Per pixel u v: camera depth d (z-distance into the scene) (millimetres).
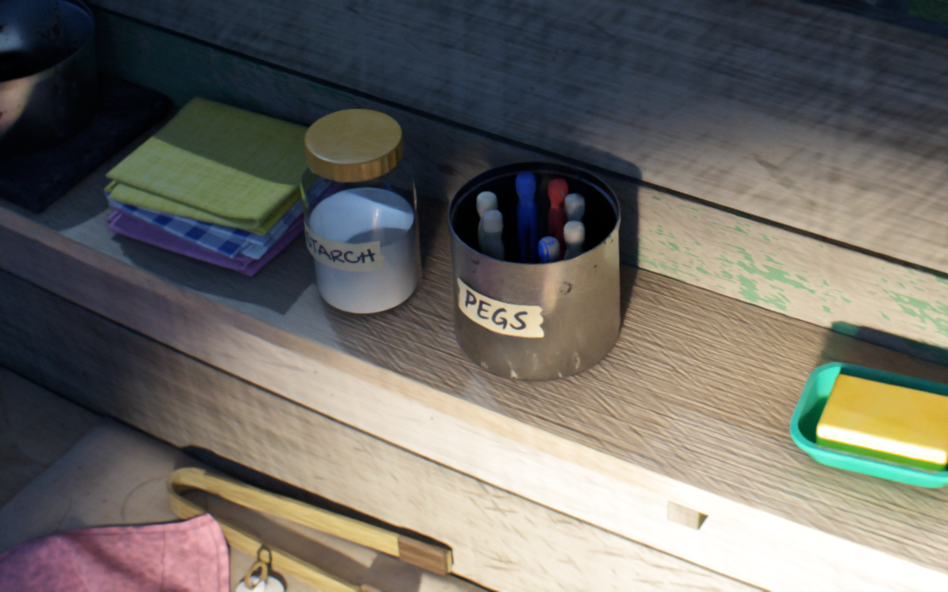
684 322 1262
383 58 1349
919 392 1147
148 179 1322
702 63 1203
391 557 1625
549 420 1170
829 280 1236
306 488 1680
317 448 1637
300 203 1344
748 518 1104
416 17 1312
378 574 1600
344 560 1614
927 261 1187
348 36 1357
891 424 1120
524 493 1514
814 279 1242
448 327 1254
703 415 1175
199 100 1417
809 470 1128
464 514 1572
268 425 1660
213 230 1301
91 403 1815
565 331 1187
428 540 1620
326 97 1402
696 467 1131
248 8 1399
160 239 1323
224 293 1282
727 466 1132
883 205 1183
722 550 1425
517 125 1313
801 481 1119
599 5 1223
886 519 1088
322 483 1662
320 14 1361
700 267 1289
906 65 1124
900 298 1212
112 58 1518
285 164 1343
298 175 1328
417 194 1396
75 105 1413
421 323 1257
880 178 1174
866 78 1143
